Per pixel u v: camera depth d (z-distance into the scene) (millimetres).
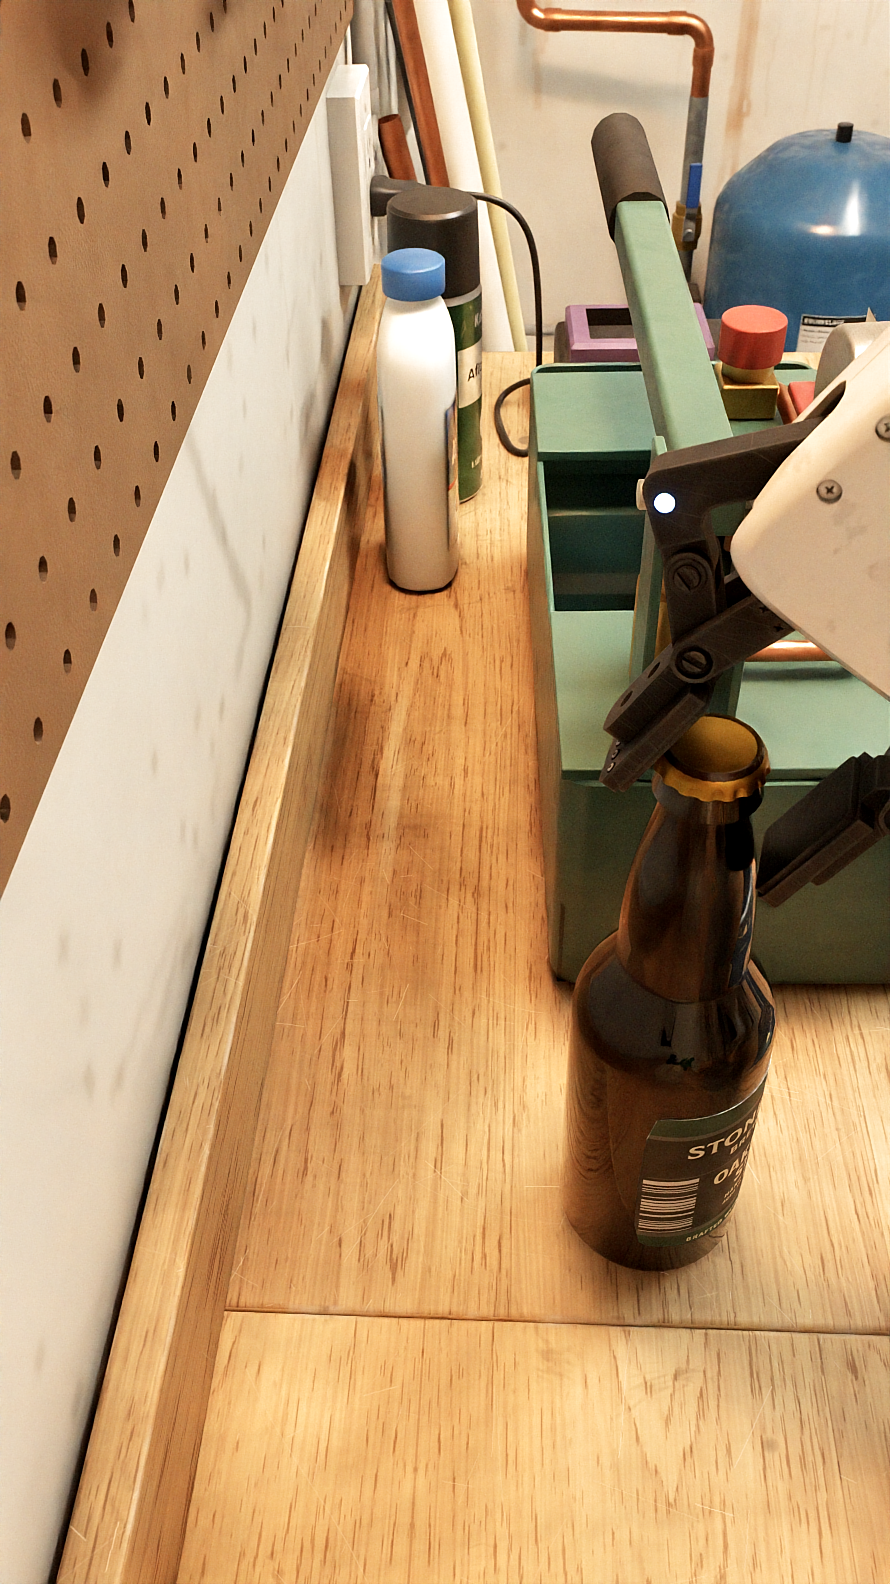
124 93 355
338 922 621
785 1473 439
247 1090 517
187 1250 426
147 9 375
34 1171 347
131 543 369
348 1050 568
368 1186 520
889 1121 537
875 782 349
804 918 551
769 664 545
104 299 341
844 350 527
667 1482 438
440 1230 506
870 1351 468
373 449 927
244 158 509
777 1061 559
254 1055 531
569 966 575
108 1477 375
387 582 828
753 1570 418
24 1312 342
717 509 431
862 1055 561
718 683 501
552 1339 474
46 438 301
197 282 439
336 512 756
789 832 374
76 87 317
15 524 283
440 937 613
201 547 519
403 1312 483
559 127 2050
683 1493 435
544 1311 481
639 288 542
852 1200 511
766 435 311
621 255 595
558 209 2133
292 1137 537
